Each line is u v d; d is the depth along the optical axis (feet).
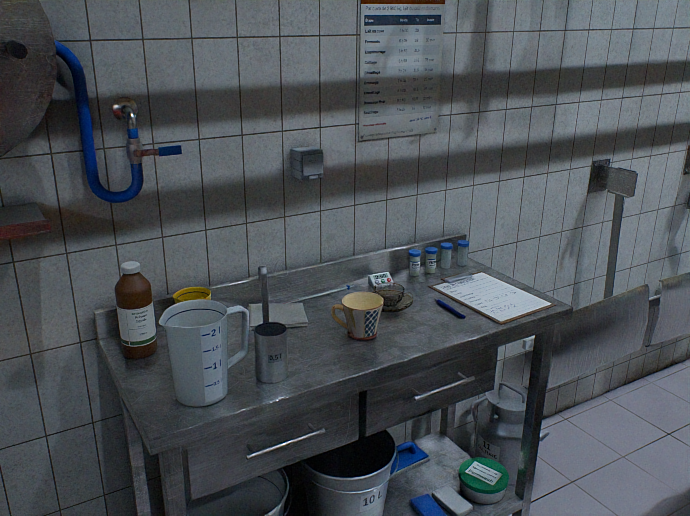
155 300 5.768
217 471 4.927
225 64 5.530
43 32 4.165
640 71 8.267
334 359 5.342
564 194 8.265
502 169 7.573
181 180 5.652
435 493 7.083
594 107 8.041
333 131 6.269
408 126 6.687
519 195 7.854
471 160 7.285
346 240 6.753
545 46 7.314
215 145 5.710
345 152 6.412
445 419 8.092
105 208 5.396
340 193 6.533
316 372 5.153
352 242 6.801
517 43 7.092
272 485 6.286
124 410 5.767
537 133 7.680
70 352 5.630
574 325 8.540
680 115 8.978
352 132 6.381
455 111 6.951
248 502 6.476
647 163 8.939
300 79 5.924
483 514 6.897
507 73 7.154
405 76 6.477
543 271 8.532
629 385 10.454
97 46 4.982
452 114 6.943
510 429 7.906
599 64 7.847
